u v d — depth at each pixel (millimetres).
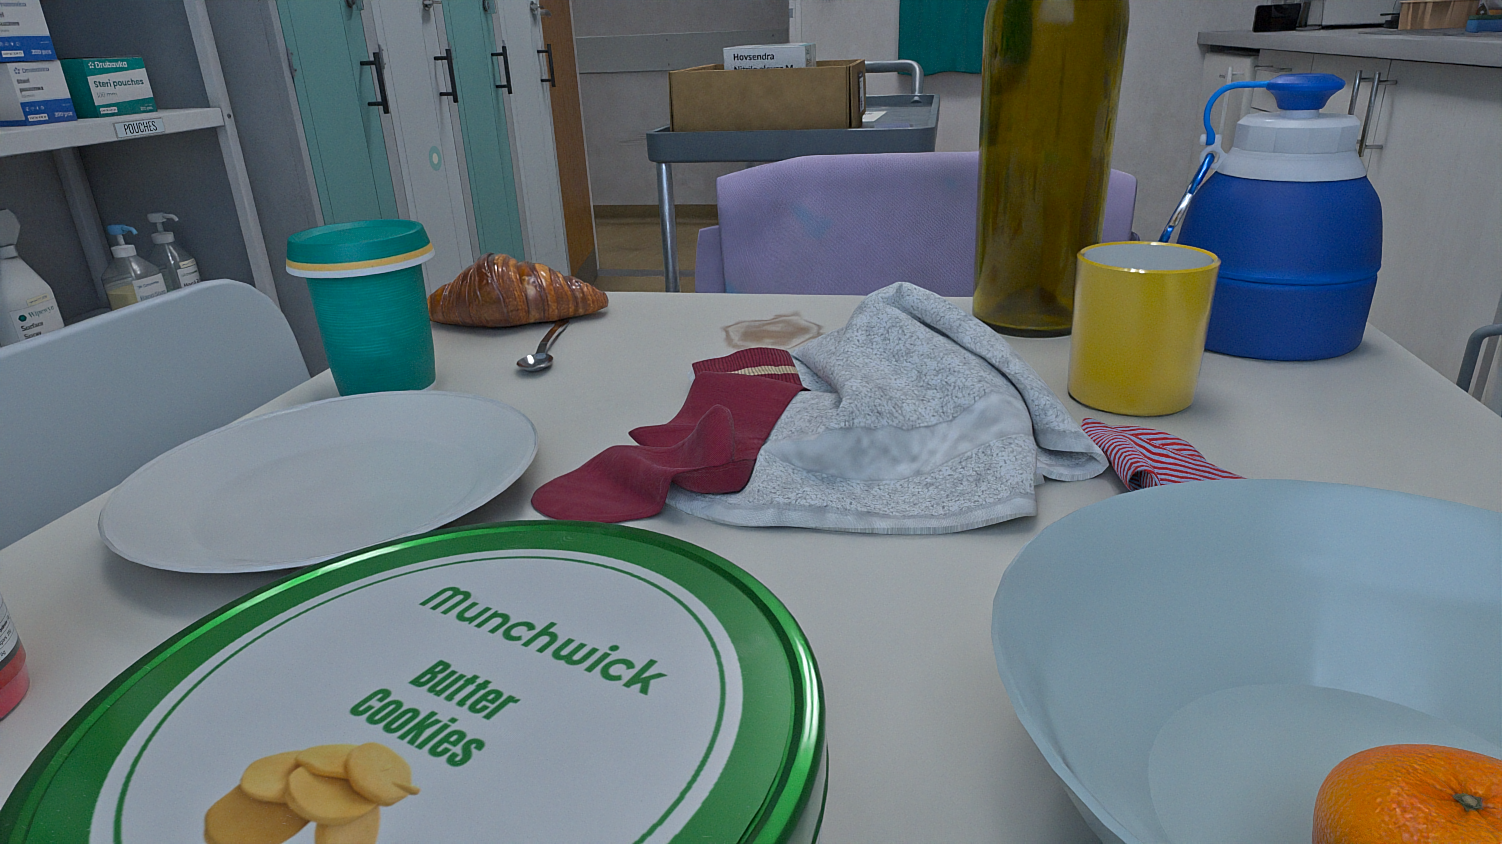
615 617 259
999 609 280
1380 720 311
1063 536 326
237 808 199
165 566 401
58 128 1353
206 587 427
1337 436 531
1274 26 2760
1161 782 289
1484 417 547
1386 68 1929
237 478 521
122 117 1484
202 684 238
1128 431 538
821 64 1619
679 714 221
